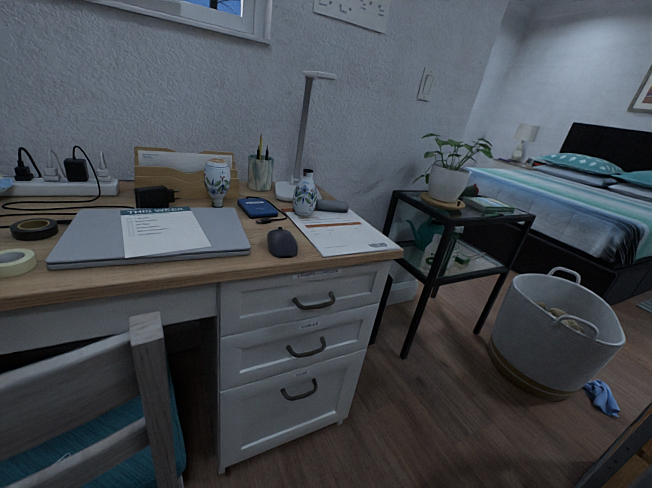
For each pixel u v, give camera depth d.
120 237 0.554
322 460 0.963
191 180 0.839
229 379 0.699
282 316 0.684
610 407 1.293
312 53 0.979
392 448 1.030
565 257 2.107
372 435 1.060
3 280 0.434
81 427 0.548
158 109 0.862
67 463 0.317
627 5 3.292
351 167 1.243
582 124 3.660
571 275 2.083
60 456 0.504
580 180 3.268
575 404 1.320
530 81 4.217
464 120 1.406
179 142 0.923
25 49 0.698
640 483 0.229
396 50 1.102
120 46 0.767
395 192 1.364
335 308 0.754
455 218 1.133
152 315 0.295
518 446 1.106
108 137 0.840
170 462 0.423
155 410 0.336
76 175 0.717
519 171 3.382
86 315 0.499
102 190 0.743
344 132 1.157
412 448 1.040
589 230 2.030
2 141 0.749
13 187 0.666
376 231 0.810
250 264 0.573
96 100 0.793
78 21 0.715
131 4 0.802
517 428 1.171
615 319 1.264
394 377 1.303
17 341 0.470
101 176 0.744
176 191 0.756
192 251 0.550
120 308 0.520
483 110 4.581
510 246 2.447
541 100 4.110
